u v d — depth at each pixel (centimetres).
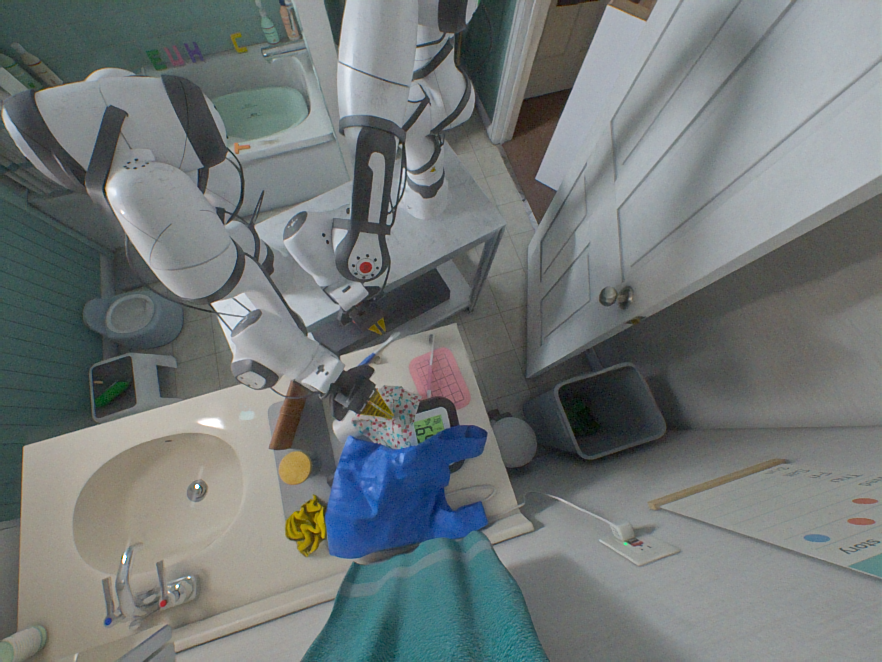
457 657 25.7
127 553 69.8
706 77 64.9
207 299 47.2
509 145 215.8
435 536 77.2
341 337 154.3
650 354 131.6
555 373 174.7
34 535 79.4
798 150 46.2
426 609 34.6
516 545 67.2
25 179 141.4
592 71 143.9
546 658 23.5
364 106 46.4
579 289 116.5
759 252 52.7
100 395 145.3
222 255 45.3
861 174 38.9
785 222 47.1
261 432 85.8
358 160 48.3
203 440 96.2
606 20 127.7
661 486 74.8
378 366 90.4
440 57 61.9
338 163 182.3
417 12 43.7
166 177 38.1
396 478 71.6
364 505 72.5
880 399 69.6
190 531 92.0
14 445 122.9
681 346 115.8
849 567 34.6
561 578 50.2
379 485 71.0
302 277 103.8
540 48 195.9
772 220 49.0
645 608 38.6
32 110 34.6
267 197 189.9
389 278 103.6
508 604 31.1
